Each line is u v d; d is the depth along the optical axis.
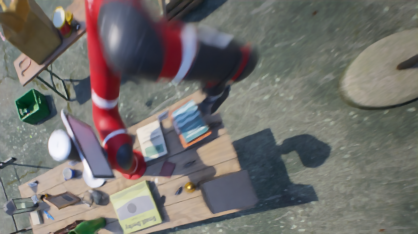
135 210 0.957
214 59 0.343
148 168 0.969
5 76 2.344
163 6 1.414
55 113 2.100
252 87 1.352
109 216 1.097
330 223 1.265
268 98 1.323
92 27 0.358
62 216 1.246
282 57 1.274
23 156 2.377
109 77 0.463
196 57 0.318
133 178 0.998
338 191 1.233
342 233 1.248
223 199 0.621
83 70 1.897
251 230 1.446
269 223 1.396
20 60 1.598
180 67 0.321
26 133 2.313
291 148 1.301
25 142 2.337
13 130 2.397
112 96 0.531
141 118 1.705
